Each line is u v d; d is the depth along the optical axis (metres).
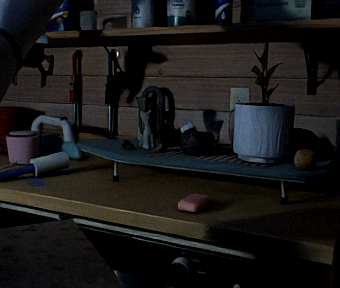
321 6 1.321
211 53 1.502
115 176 1.173
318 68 1.346
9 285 0.625
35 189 1.072
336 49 1.316
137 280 1.017
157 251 0.976
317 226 0.830
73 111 1.759
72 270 0.679
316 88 1.356
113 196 1.021
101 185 1.126
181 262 0.927
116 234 1.024
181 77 1.570
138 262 1.004
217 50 1.491
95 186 1.114
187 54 1.544
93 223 1.054
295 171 0.942
